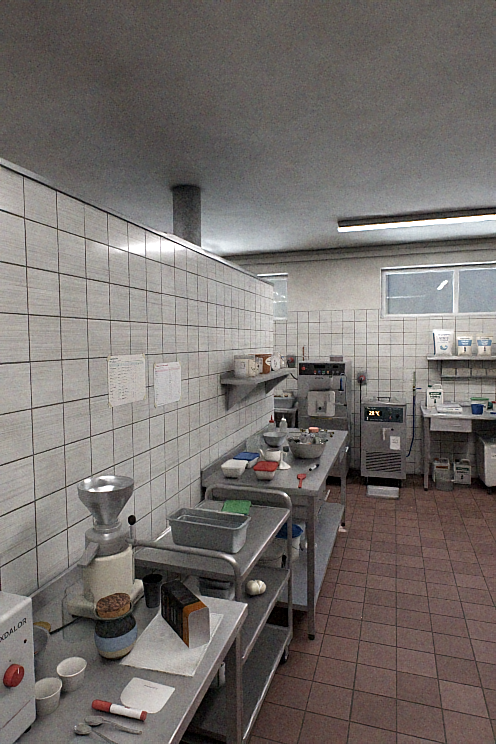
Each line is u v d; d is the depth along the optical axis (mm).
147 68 2051
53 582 1580
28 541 1494
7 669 970
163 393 2356
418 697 2248
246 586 2237
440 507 4785
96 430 1831
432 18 1751
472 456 5750
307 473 2939
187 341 2627
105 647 1251
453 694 2265
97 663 1262
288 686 2329
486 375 5649
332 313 6172
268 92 2260
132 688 1166
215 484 2608
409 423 5954
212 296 2982
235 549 1960
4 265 1396
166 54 1952
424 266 5892
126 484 1586
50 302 1582
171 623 1395
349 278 6086
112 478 1602
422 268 5962
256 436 3887
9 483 1419
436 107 2424
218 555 1755
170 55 1960
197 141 2803
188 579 2399
